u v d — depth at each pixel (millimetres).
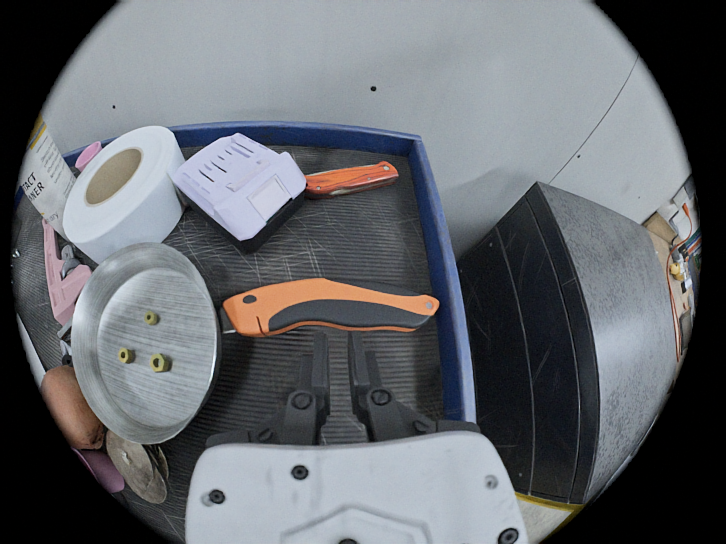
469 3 153
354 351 116
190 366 136
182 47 178
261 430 77
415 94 269
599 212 325
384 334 183
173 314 150
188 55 191
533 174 377
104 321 131
